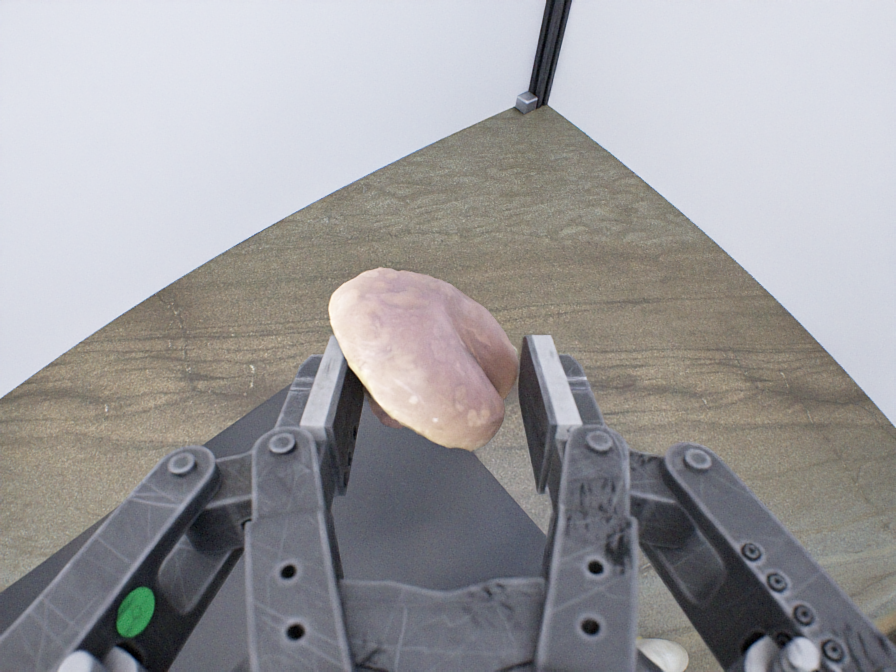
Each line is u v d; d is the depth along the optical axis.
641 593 0.322
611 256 0.461
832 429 0.391
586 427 0.094
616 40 0.433
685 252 0.471
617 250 0.465
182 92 0.291
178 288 0.411
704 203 0.466
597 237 0.470
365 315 0.107
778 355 0.424
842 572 0.331
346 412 0.109
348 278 0.428
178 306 0.403
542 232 0.468
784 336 0.434
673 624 0.312
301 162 0.416
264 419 0.361
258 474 0.081
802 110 0.329
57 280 0.320
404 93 0.433
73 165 0.270
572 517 0.070
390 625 0.060
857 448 0.384
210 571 0.083
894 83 0.261
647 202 0.499
